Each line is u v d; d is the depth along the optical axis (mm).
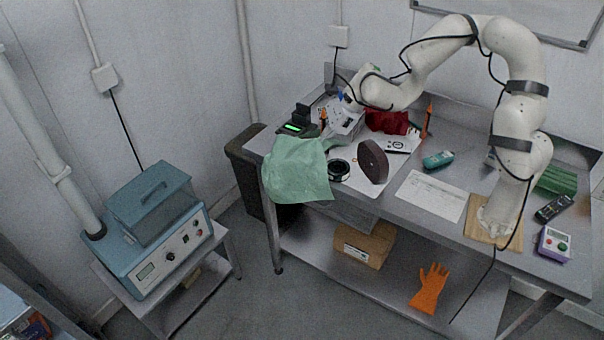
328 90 981
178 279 1356
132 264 1166
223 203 2169
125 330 1591
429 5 1148
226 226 2120
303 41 1597
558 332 1448
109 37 1180
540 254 840
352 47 1462
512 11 985
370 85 895
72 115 1167
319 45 1558
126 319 1639
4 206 1040
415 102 1387
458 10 1095
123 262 1167
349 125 1027
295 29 1582
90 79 1179
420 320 1384
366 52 1436
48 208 1195
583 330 1442
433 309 1387
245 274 1856
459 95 1291
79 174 1275
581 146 1046
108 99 1278
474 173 1104
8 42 893
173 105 1582
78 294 1439
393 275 1569
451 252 1639
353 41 1441
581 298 739
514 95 710
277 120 1385
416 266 1596
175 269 1393
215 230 1550
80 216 1157
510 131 675
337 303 1702
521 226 906
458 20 717
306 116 1282
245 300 1734
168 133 1618
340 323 1616
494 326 1319
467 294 1454
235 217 2173
